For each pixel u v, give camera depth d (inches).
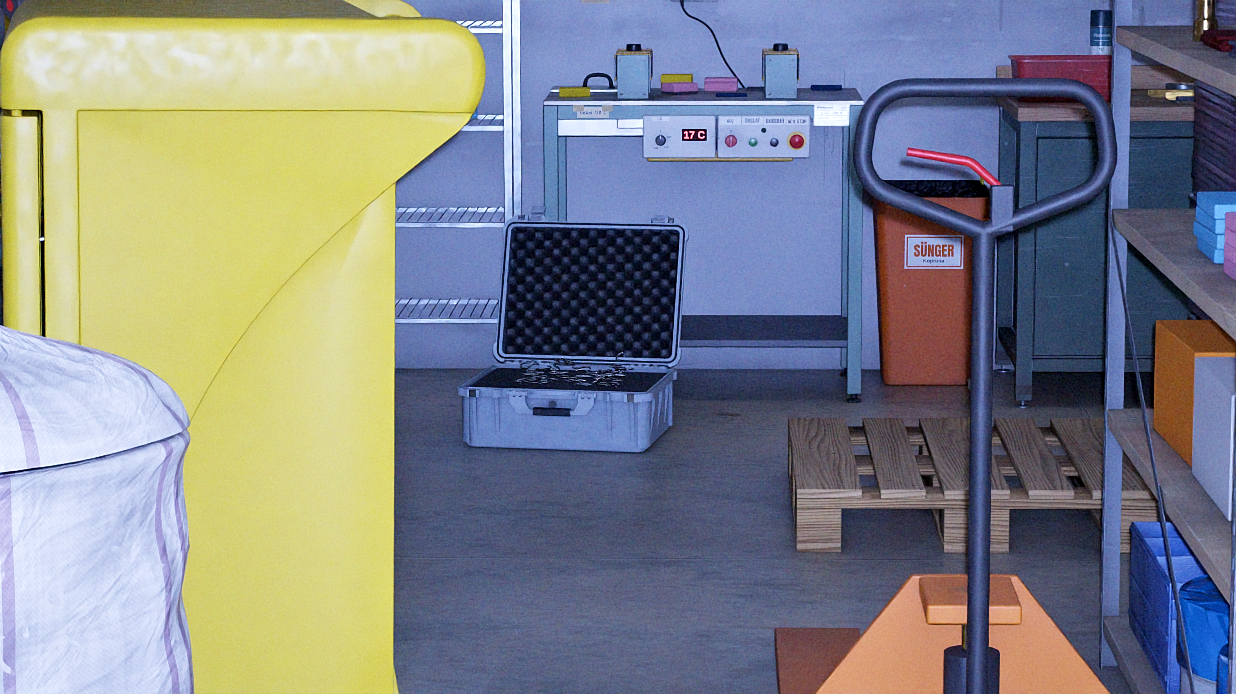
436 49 176.69
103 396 135.98
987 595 175.86
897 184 363.53
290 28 175.18
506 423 319.27
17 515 130.92
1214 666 193.54
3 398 131.94
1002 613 178.81
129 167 175.34
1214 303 178.94
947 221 172.52
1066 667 186.79
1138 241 211.56
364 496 181.35
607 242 335.77
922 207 172.42
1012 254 363.97
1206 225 198.48
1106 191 338.17
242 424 179.45
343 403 180.28
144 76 174.10
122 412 135.94
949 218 172.45
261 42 174.93
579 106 341.90
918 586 186.34
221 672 181.50
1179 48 197.05
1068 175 338.05
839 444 290.92
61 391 134.64
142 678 137.52
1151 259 205.16
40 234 189.39
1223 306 176.80
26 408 132.06
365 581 182.14
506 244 337.45
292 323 179.04
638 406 315.88
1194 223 202.20
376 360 180.22
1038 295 340.24
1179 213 223.52
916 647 186.94
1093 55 349.31
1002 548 270.45
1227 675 180.14
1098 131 171.63
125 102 174.14
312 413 180.05
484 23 363.27
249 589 181.02
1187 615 195.94
